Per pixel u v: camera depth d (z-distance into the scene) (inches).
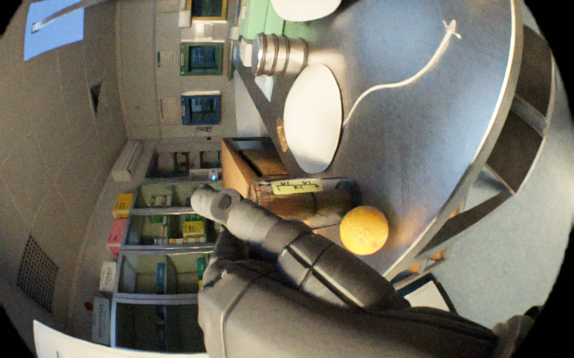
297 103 11.54
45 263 40.08
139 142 129.10
